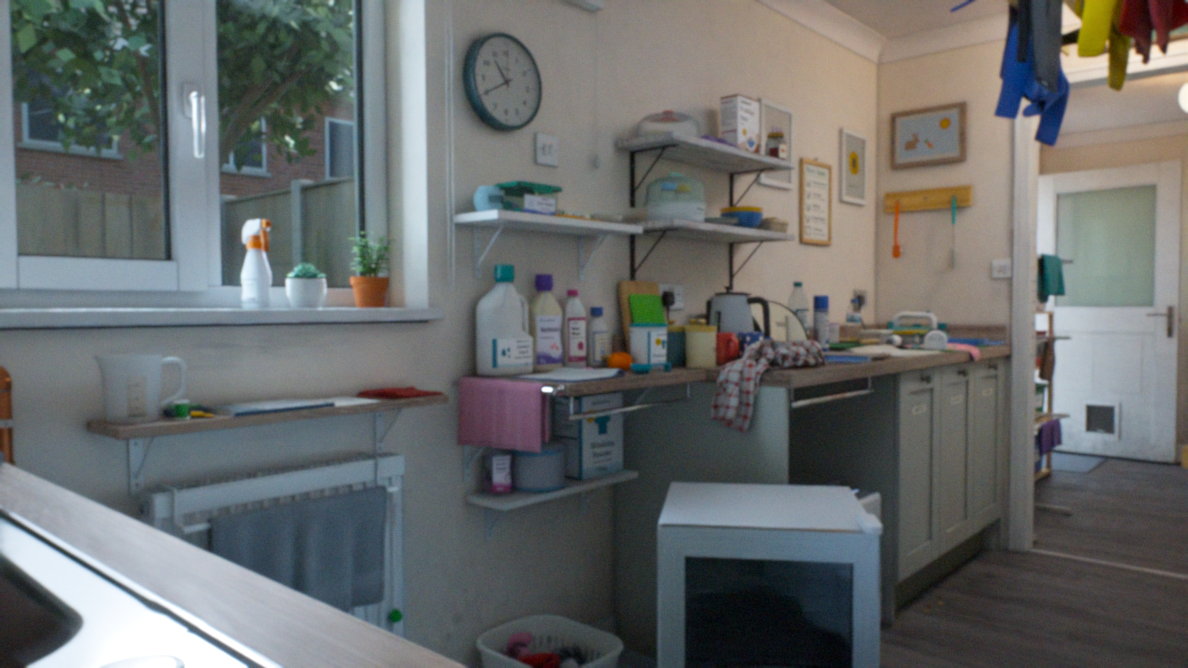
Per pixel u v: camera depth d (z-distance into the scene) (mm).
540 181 2327
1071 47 3456
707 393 2346
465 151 2124
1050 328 5239
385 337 1957
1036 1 2122
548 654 2055
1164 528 4018
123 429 1388
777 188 3318
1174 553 3613
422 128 2038
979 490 3449
